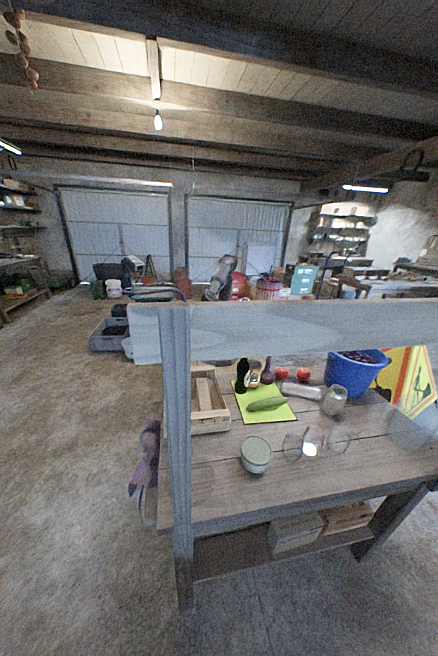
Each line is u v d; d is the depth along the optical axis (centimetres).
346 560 99.6
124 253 536.5
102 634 78.9
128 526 107.7
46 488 121.6
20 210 430.0
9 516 109.4
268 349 33.6
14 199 385.4
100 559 96.6
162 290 107.1
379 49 168.6
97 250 526.4
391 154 318.3
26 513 110.8
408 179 468.7
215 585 90.9
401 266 483.2
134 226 517.8
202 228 546.9
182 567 65.0
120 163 439.6
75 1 132.8
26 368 220.8
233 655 76.1
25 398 183.1
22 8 130.5
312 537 84.9
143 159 439.3
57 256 511.0
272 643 78.6
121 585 89.9
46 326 312.7
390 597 89.9
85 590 88.3
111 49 181.3
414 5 136.8
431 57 175.0
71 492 120.3
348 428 76.6
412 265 456.4
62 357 241.7
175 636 79.2
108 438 151.8
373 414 83.1
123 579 91.4
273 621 83.1
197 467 61.8
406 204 523.5
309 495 56.3
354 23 150.0
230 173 478.0
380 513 86.5
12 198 384.2
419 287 293.6
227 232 561.8
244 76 205.7
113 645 76.9
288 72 198.2
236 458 64.7
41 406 175.9
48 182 448.6
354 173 382.2
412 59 175.1
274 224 574.3
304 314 31.9
